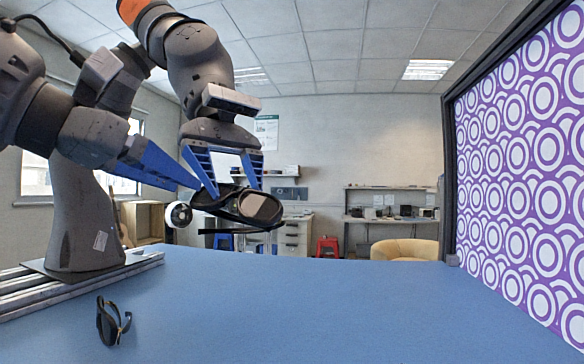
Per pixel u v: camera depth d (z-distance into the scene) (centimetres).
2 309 32.1
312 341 40.9
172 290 60.4
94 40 210.1
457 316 45.5
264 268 83.5
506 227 53.0
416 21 195.8
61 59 209.3
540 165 41.1
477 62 58.0
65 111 16.3
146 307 49.5
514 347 31.9
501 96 53.9
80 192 56.5
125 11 52.3
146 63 63.8
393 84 340.2
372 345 38.8
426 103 361.3
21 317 35.2
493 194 59.7
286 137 402.0
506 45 44.2
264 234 281.5
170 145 416.1
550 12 31.6
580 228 30.4
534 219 42.7
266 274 77.4
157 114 378.4
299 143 397.8
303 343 40.3
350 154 382.2
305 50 260.2
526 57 42.3
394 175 368.7
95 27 190.0
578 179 31.2
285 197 397.9
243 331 43.7
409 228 362.0
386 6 181.1
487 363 29.7
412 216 344.2
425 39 221.8
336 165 385.9
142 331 39.9
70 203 55.3
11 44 12.1
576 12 27.0
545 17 33.2
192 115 40.4
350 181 381.2
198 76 38.5
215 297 58.4
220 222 406.2
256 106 37.7
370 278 73.0
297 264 88.8
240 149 39.1
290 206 397.6
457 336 38.4
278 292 63.3
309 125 395.5
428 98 360.8
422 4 172.6
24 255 178.1
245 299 58.3
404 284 66.5
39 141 15.3
